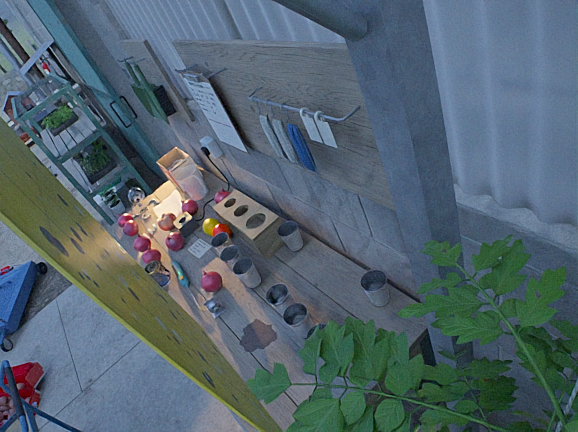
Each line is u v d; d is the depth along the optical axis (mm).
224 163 1928
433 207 429
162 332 105
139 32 1658
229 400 112
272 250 1495
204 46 1101
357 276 1282
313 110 884
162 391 2280
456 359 656
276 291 1263
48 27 3320
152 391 2306
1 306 3353
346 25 294
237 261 1396
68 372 2688
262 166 1500
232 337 1298
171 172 2031
